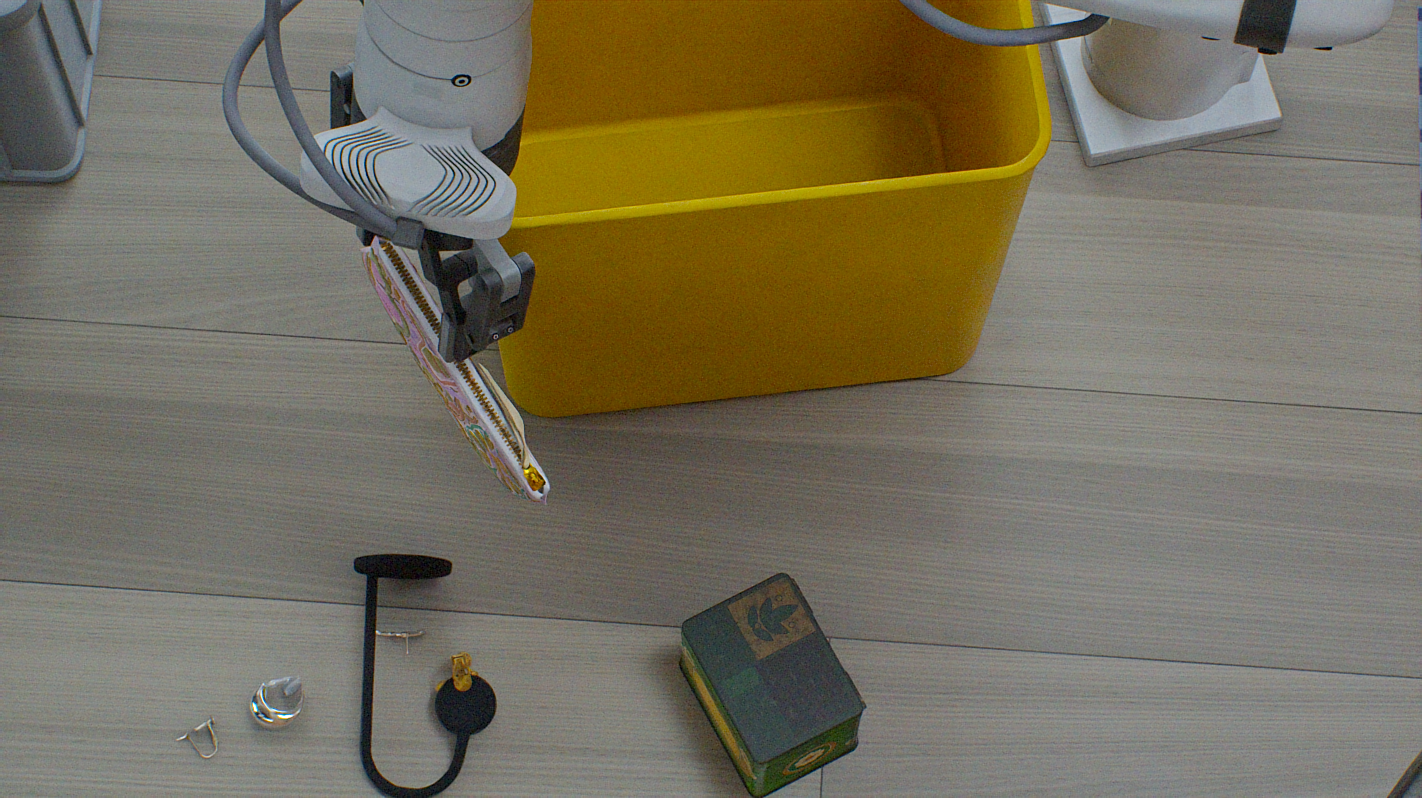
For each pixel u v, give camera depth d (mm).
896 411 1818
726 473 1802
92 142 1871
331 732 1741
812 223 1602
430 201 1366
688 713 1749
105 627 1761
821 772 1738
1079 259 1855
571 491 1796
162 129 1875
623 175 1865
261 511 1788
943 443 1811
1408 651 1770
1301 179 1877
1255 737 1750
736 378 1785
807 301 1695
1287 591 1782
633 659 1760
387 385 1818
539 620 1767
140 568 1774
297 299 1837
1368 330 1842
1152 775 1741
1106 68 1851
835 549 1786
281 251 1848
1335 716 1755
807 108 1882
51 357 1820
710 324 1708
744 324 1714
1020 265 1853
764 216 1587
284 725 1734
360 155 1369
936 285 1697
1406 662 1768
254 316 1832
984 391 1823
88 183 1861
